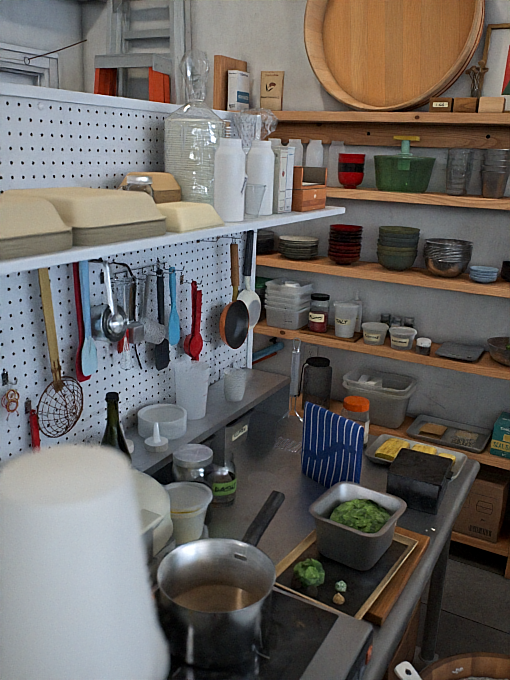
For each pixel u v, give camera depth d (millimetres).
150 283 1586
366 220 2939
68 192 1048
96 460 312
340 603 1171
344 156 2690
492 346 2608
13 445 1283
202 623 921
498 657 1098
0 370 1222
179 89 3093
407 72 2660
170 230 1163
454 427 2944
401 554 1327
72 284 1352
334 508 1379
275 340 3251
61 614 279
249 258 1957
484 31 2535
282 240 2927
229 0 3013
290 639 1008
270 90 2824
